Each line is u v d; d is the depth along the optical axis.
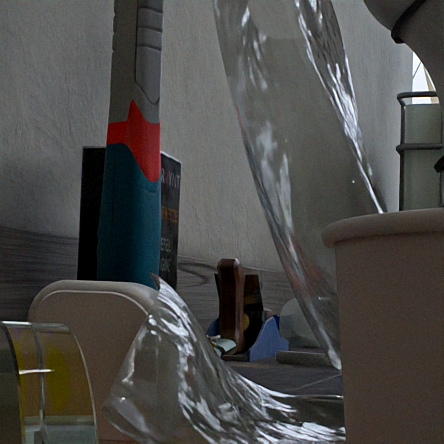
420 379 0.203
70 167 1.030
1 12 0.893
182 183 1.362
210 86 1.476
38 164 0.963
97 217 0.865
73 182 1.037
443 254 0.198
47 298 0.385
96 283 0.383
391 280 0.211
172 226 0.928
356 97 2.706
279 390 0.692
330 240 0.238
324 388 0.722
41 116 0.968
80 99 1.051
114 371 0.377
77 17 1.042
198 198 1.428
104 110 1.111
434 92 2.440
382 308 0.215
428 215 0.197
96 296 0.380
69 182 1.028
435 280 0.199
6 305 0.867
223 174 1.543
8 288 0.870
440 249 0.198
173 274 0.933
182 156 1.361
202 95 1.441
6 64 0.903
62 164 1.012
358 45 2.729
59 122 1.005
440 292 0.198
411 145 2.446
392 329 0.211
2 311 0.861
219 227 1.526
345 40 2.539
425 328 0.202
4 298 0.864
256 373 0.857
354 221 0.219
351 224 0.220
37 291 0.921
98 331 0.379
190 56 1.388
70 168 1.030
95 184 0.868
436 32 0.760
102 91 1.105
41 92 0.968
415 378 0.205
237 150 1.615
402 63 3.659
